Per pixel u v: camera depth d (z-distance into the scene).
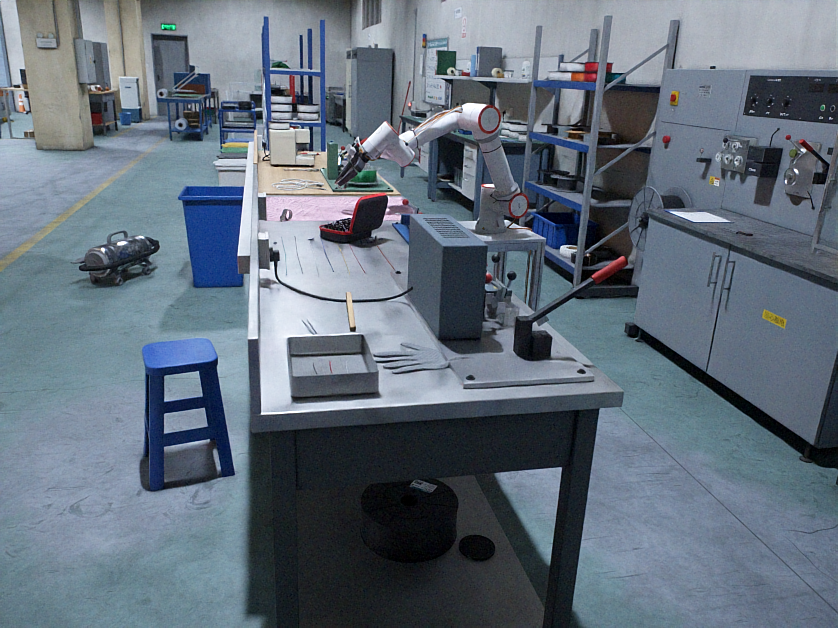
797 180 3.264
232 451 2.682
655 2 4.727
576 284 4.908
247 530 2.229
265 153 4.486
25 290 4.427
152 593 1.949
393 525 1.802
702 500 2.495
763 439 2.947
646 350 3.873
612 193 5.325
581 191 5.326
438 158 8.215
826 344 2.639
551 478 2.592
